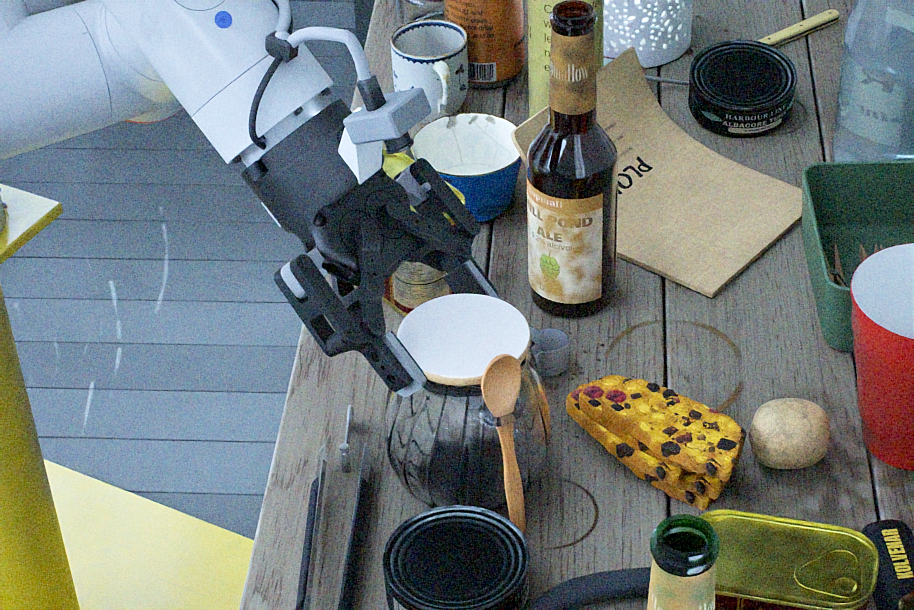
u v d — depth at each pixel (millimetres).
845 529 989
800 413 1116
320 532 1116
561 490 1137
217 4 1028
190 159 2816
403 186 1109
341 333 1029
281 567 1094
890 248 1124
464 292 1119
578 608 1060
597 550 1096
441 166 1393
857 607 954
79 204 2730
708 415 1127
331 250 1047
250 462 2273
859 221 1331
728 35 1568
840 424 1176
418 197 1114
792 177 1397
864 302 1129
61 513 2196
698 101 1439
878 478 1136
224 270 2588
